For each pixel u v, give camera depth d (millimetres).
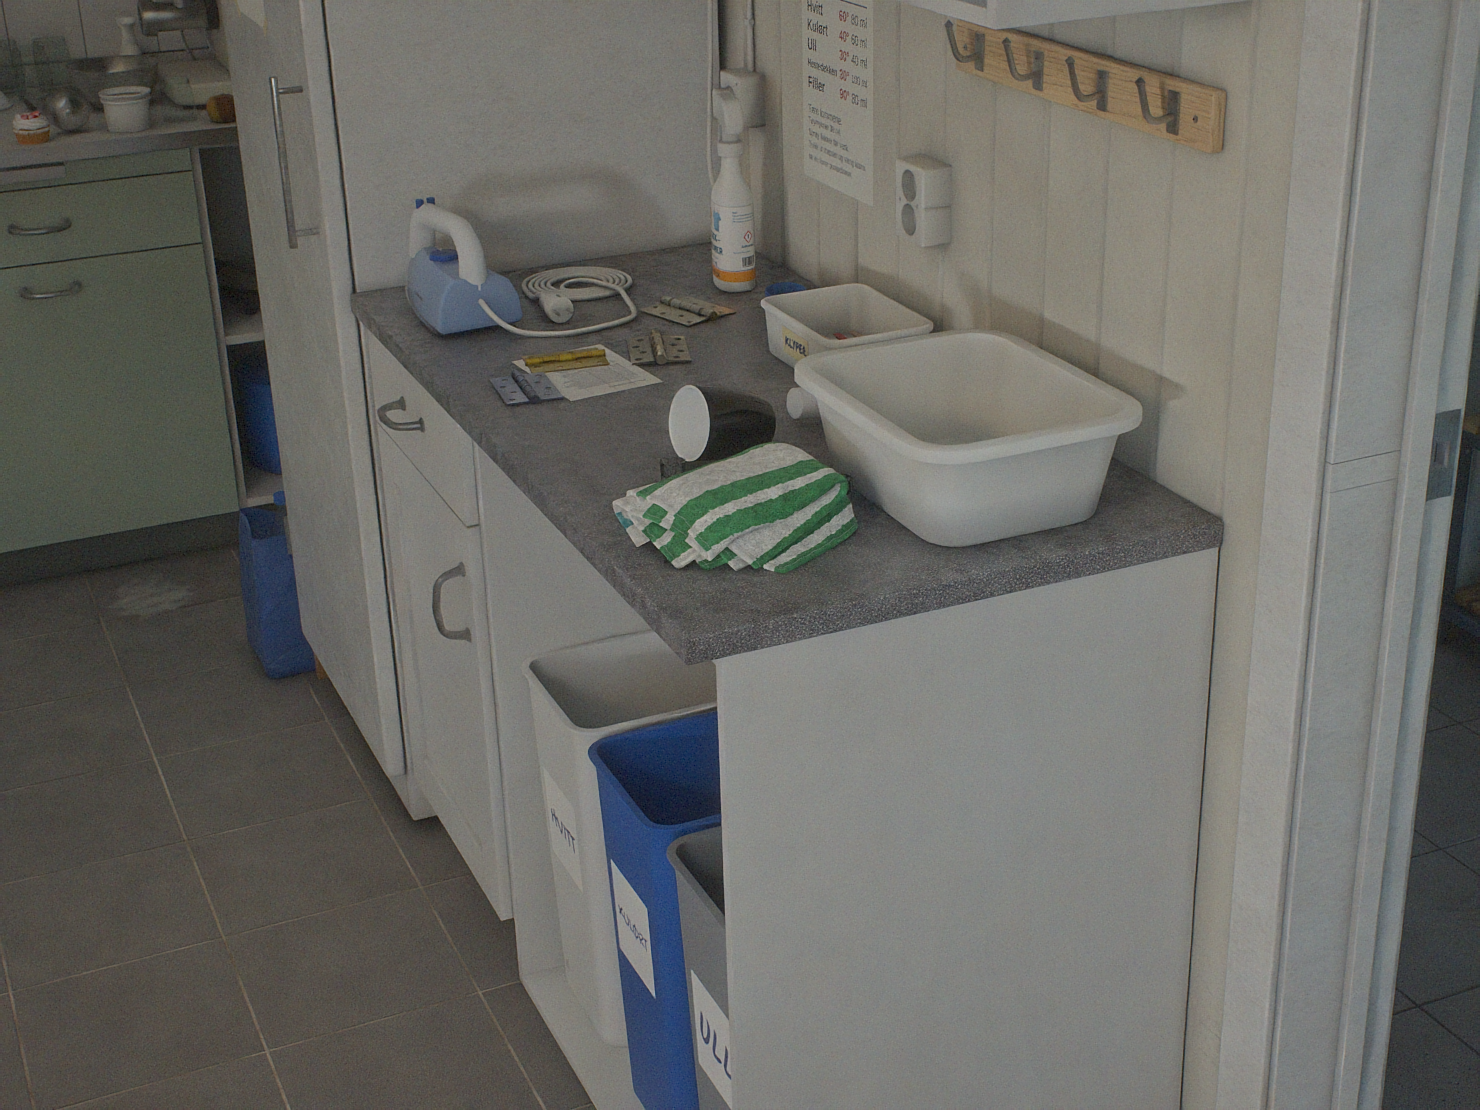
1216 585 2180
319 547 3451
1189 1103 2426
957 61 2424
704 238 3168
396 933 3082
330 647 3536
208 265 4137
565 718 2591
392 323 2826
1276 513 2034
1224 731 2211
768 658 1970
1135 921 2302
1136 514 2156
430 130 2933
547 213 3049
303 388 3310
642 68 3028
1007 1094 2318
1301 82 1879
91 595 4214
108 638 4029
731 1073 2158
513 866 2875
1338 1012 2253
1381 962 2252
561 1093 2734
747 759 2003
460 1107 2714
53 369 4069
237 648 3970
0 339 4007
